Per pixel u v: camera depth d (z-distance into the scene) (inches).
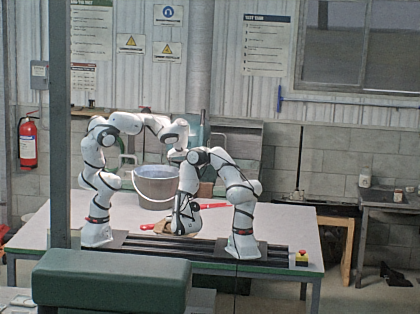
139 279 90.03
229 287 219.95
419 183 244.84
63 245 103.80
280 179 249.17
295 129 244.28
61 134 99.63
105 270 91.39
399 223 249.20
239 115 245.07
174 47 241.09
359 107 240.47
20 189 259.34
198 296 186.55
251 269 159.76
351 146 243.92
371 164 244.79
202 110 204.48
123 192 215.53
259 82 241.66
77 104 249.64
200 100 229.45
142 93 246.37
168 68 243.18
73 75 246.80
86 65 245.49
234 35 238.53
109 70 245.57
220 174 161.44
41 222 179.23
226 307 199.13
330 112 241.87
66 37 96.43
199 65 226.50
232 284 219.61
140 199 192.03
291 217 191.06
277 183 249.64
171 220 171.82
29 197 259.78
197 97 229.10
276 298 205.80
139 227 179.07
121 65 244.74
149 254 161.76
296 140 245.20
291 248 170.65
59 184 101.51
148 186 188.44
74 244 106.54
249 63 240.04
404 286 238.91
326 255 254.53
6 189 255.07
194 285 220.90
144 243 165.40
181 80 244.06
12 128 253.83
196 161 161.28
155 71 244.14
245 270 159.95
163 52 241.86
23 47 246.42
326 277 243.16
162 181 187.62
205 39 224.74
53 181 101.48
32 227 175.77
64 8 95.22
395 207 226.84
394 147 242.61
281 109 243.28
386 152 243.30
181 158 208.93
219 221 185.70
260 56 239.11
